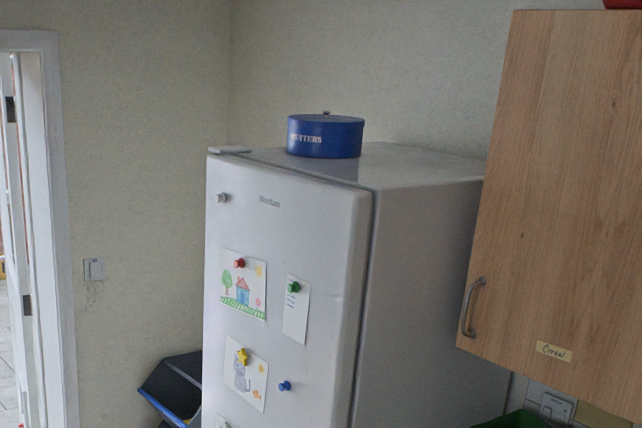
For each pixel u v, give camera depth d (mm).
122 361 3223
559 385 1658
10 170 2967
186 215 3117
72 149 2771
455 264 1836
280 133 2789
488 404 2125
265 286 1937
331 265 1709
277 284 1895
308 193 1723
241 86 2926
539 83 1550
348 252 1655
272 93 2779
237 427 2201
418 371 1916
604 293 1528
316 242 1736
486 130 2058
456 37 2075
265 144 2877
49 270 2950
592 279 1543
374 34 2316
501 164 1664
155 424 3439
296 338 1872
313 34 2537
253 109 2893
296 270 1819
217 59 2930
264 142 2879
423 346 1889
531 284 1664
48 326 3097
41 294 3087
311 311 1804
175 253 3158
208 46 2891
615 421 1916
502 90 1624
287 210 1800
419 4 2154
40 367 3258
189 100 2934
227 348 2155
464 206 1777
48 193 2789
